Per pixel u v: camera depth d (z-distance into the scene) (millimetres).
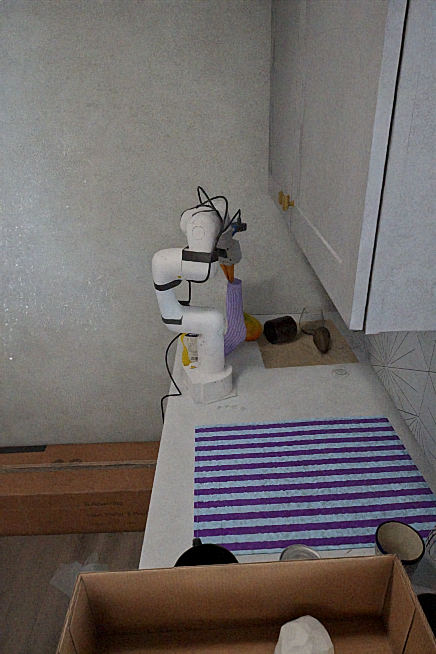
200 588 391
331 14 667
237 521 915
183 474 1043
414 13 431
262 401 1292
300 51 889
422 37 440
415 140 490
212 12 1351
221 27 1369
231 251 1297
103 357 1924
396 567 379
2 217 1637
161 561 843
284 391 1334
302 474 1027
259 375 1417
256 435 1153
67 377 1972
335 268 662
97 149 1530
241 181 1584
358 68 547
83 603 377
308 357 1508
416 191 516
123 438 2140
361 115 521
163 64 1414
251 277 1756
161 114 1481
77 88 1443
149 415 2075
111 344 1894
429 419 1047
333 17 656
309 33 828
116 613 403
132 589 387
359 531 885
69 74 1425
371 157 497
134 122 1492
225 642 408
